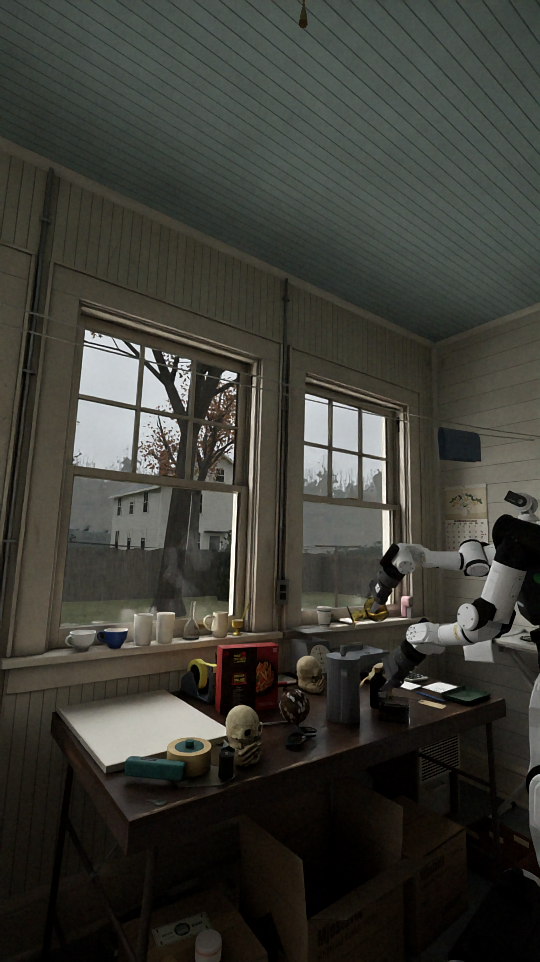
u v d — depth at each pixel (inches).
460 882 66.26
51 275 67.10
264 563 84.39
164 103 59.46
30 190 67.73
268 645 65.37
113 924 41.99
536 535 49.15
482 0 47.40
